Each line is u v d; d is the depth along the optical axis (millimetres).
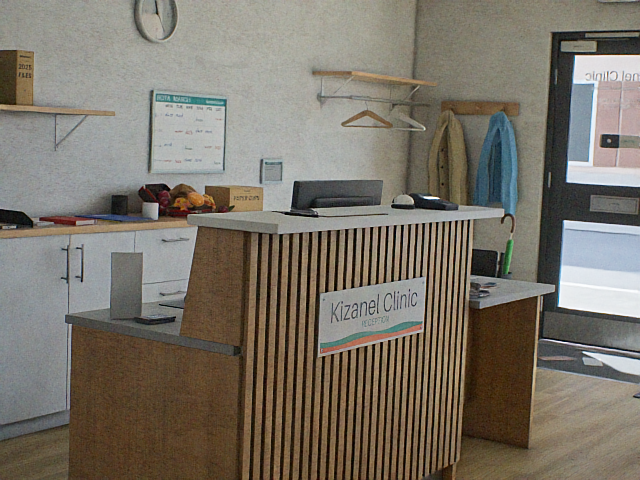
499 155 7494
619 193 7149
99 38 5400
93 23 5359
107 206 5549
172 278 5308
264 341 3116
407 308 3768
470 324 4903
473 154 7687
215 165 6201
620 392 6016
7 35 4941
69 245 4684
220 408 3102
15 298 4525
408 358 3816
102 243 4903
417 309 3827
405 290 3745
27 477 4120
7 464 4267
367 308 3551
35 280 4604
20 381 4587
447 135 7712
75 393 3450
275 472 3220
